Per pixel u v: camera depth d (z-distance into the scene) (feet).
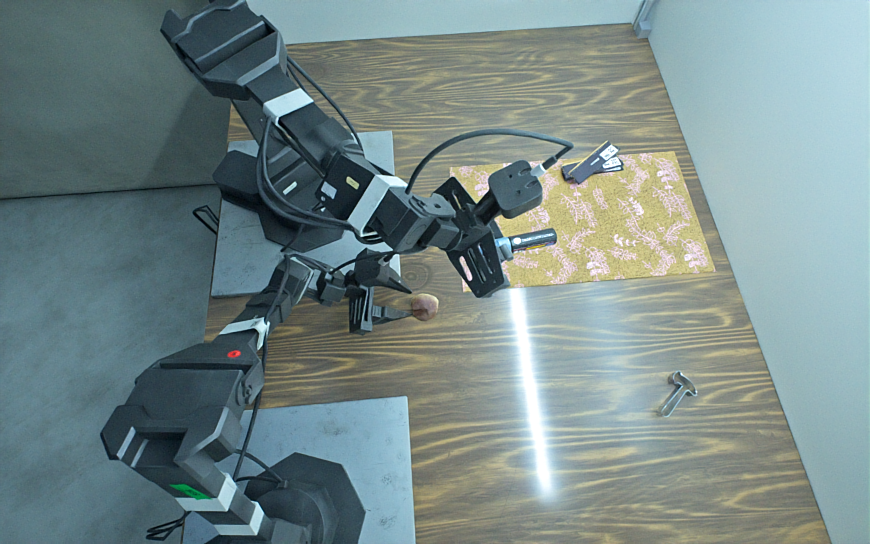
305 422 2.398
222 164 2.819
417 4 3.309
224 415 1.138
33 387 5.415
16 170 5.820
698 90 2.988
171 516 4.893
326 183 1.380
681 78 3.165
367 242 1.431
